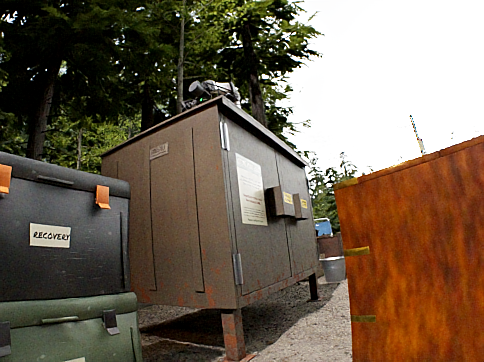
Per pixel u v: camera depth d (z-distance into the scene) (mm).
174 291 946
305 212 1439
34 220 451
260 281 983
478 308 321
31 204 451
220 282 855
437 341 367
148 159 1123
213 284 867
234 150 1028
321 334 956
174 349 955
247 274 914
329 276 2357
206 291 876
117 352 532
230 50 10643
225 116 1025
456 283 363
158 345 996
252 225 1023
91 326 498
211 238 900
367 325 497
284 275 1189
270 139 1388
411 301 430
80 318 479
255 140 1227
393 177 493
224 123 983
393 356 431
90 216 582
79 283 516
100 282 566
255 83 10135
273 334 1072
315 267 1638
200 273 894
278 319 1321
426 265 419
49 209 489
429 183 431
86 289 527
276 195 1190
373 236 518
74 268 514
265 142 1330
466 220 365
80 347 455
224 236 876
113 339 536
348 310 1255
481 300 320
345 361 662
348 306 1338
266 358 803
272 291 1049
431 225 421
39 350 372
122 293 609
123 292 619
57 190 514
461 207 375
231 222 897
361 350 495
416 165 454
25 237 425
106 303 551
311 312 1364
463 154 375
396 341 436
